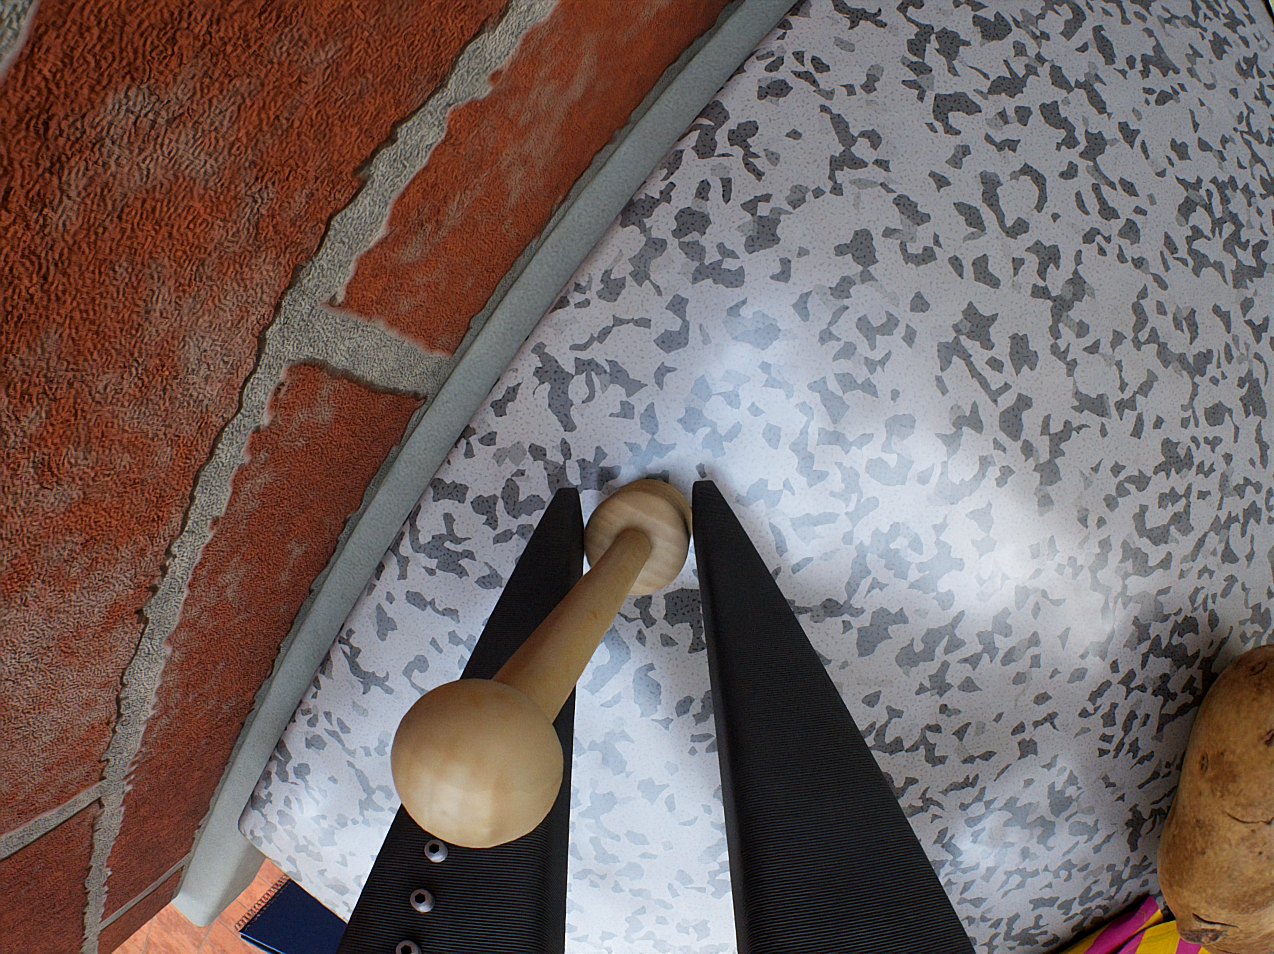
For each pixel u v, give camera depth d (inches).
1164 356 4.91
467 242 5.22
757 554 4.03
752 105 5.26
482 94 3.87
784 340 5.40
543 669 2.03
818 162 5.23
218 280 2.92
